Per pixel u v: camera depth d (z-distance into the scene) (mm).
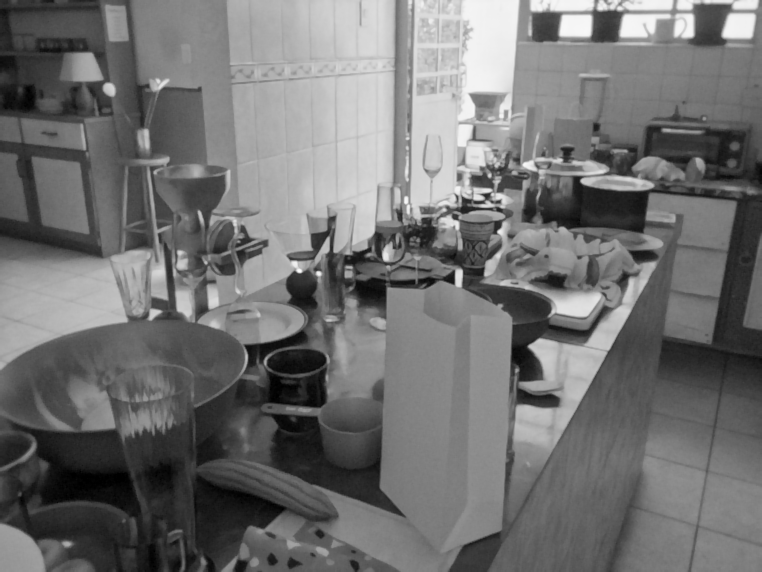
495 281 1497
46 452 757
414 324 684
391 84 3697
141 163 4145
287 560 645
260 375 1078
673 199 2641
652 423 2589
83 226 4405
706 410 2683
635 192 1819
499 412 694
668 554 1932
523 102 3298
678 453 2403
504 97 6413
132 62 4383
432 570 686
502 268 1523
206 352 978
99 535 689
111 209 4429
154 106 4439
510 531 748
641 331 1595
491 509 729
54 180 4411
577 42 3120
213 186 1163
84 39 4379
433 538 712
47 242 4717
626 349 1403
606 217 1853
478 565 694
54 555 641
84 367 961
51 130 4291
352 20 3260
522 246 1501
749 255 2572
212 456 870
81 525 693
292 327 1215
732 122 2822
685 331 2735
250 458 866
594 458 1254
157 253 4292
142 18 4276
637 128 3088
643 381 1843
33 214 4622
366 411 903
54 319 3484
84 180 4277
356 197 3568
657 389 2840
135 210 4603
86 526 692
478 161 6475
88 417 872
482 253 1543
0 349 3149
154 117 4466
